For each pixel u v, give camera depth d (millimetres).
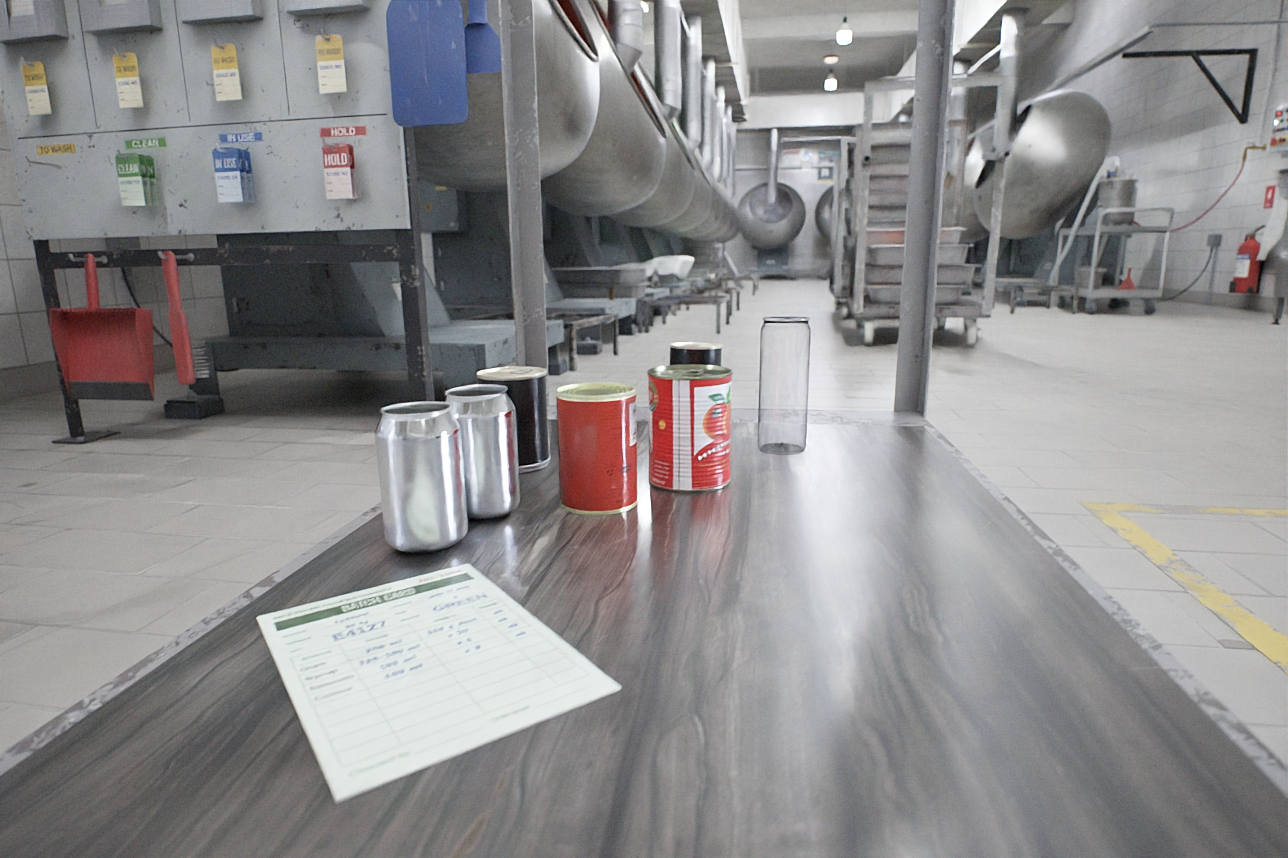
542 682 405
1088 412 2061
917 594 508
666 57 4743
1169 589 964
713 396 718
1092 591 514
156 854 288
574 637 457
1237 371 2750
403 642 449
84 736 362
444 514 580
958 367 2907
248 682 410
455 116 1456
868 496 717
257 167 1596
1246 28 5791
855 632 458
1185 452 1630
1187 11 6659
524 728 368
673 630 464
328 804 316
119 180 1595
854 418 1075
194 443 1823
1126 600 936
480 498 648
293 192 1596
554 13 1917
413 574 551
